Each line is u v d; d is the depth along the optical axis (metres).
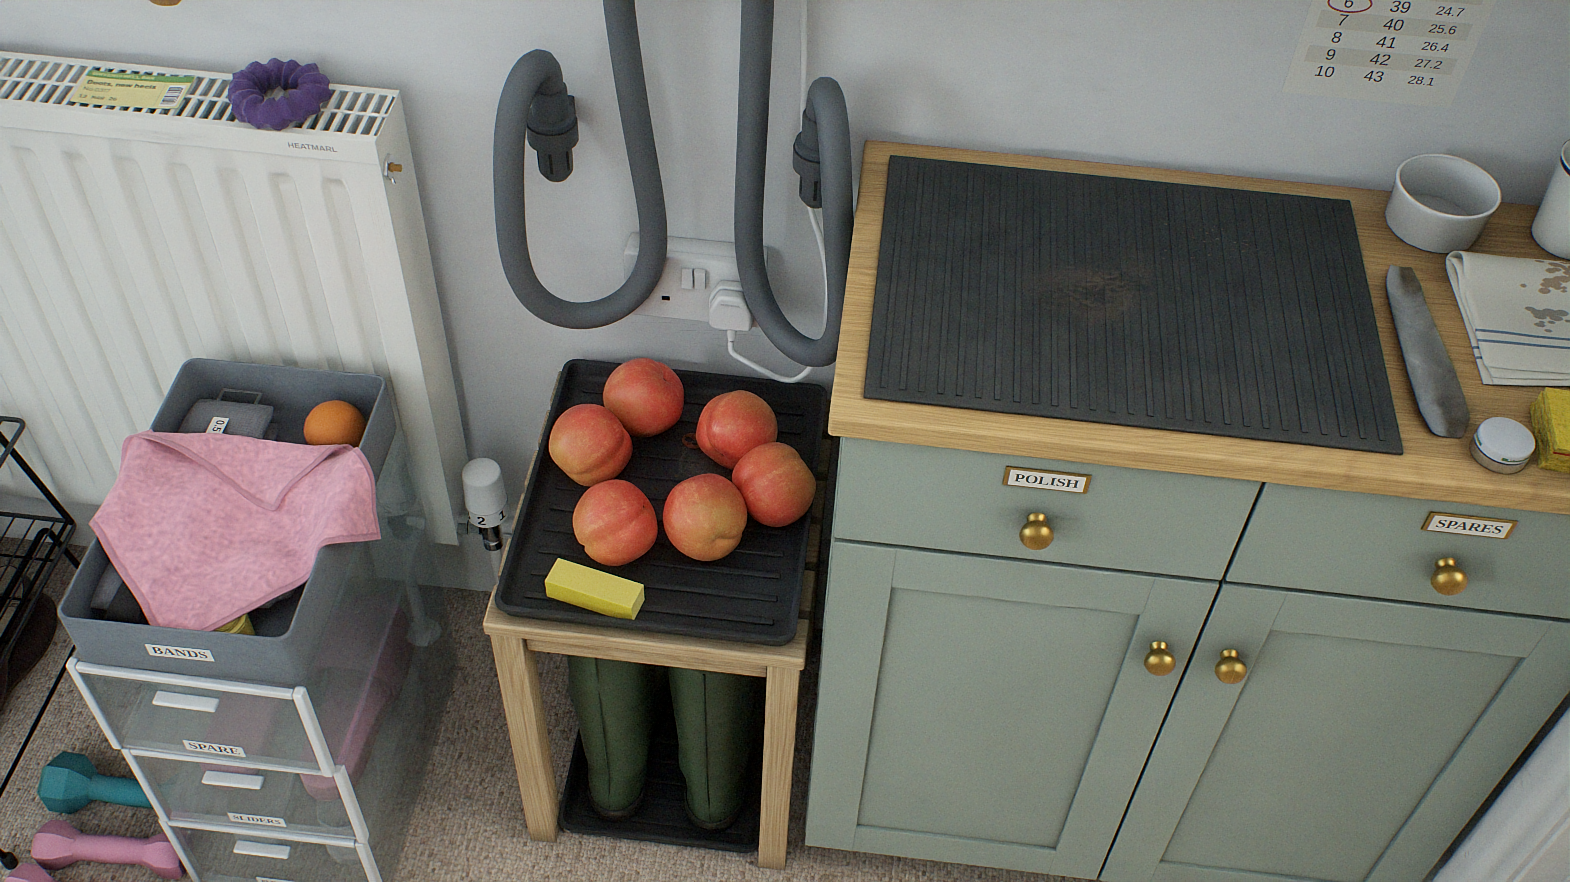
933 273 1.285
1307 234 1.337
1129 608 1.326
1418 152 1.381
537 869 1.771
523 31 1.390
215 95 1.408
